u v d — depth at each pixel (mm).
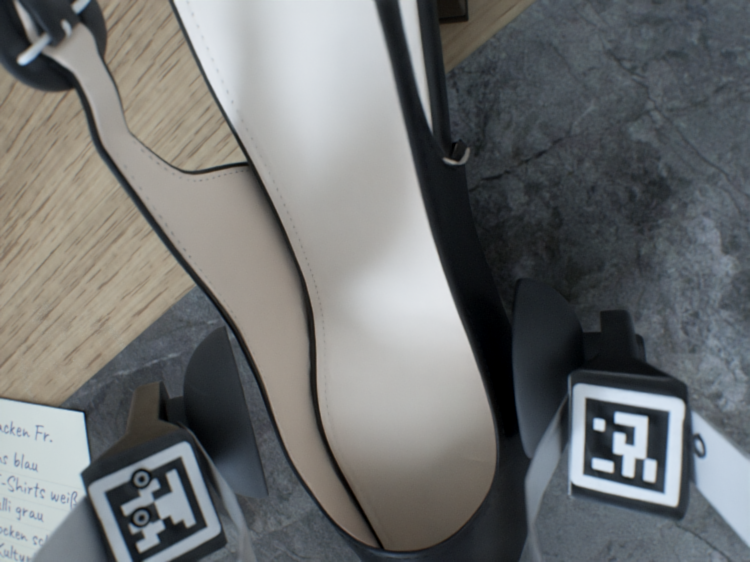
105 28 89
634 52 146
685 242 148
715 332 149
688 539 157
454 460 165
